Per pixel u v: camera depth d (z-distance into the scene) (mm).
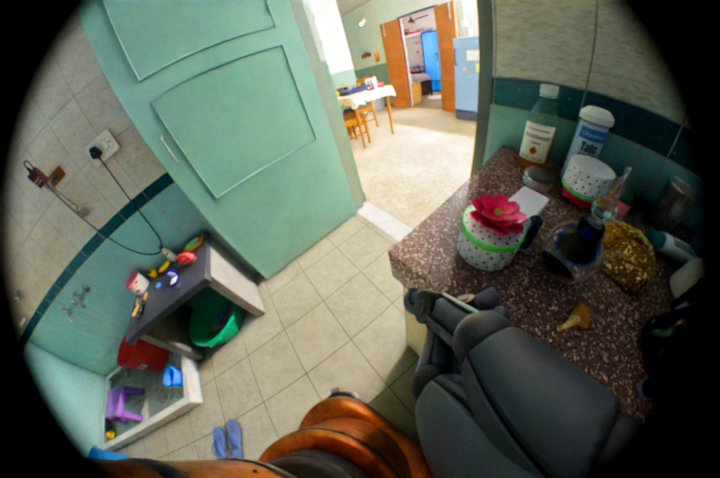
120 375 784
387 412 605
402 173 1885
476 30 1891
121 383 734
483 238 178
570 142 254
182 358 838
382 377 719
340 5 2682
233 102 700
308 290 1163
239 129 778
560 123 253
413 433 519
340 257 1297
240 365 869
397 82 3700
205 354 943
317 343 904
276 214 1126
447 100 3119
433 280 211
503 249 164
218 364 885
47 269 346
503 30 226
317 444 277
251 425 621
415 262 236
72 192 408
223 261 1000
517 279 178
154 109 496
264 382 785
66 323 453
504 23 214
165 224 824
